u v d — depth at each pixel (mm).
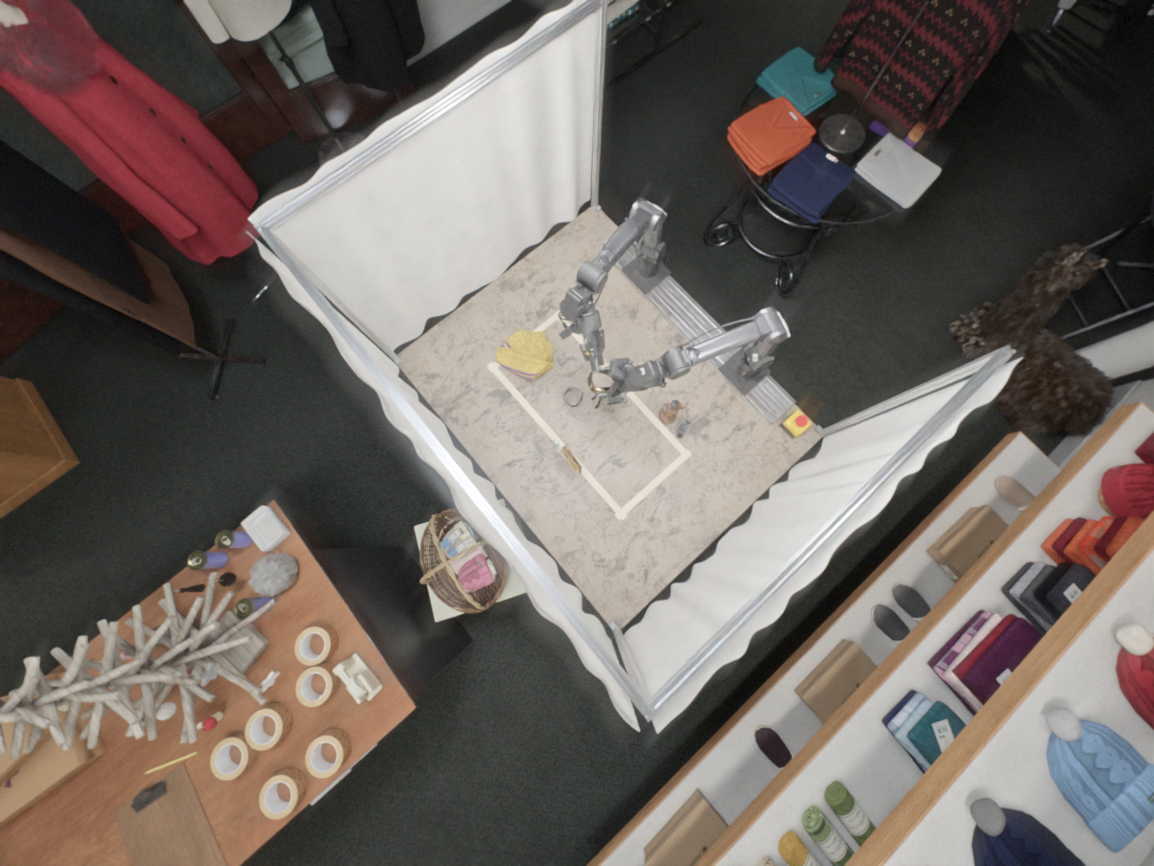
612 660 767
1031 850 968
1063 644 1093
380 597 1730
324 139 2917
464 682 2213
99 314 1719
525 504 1540
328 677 1347
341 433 2489
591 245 1759
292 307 2657
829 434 1569
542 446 1584
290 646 1413
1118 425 1608
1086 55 3058
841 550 2348
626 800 2102
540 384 1634
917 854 992
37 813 1315
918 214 2788
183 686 1077
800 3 3163
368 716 1369
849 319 2634
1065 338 2574
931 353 2587
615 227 1777
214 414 2514
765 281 2689
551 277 1729
